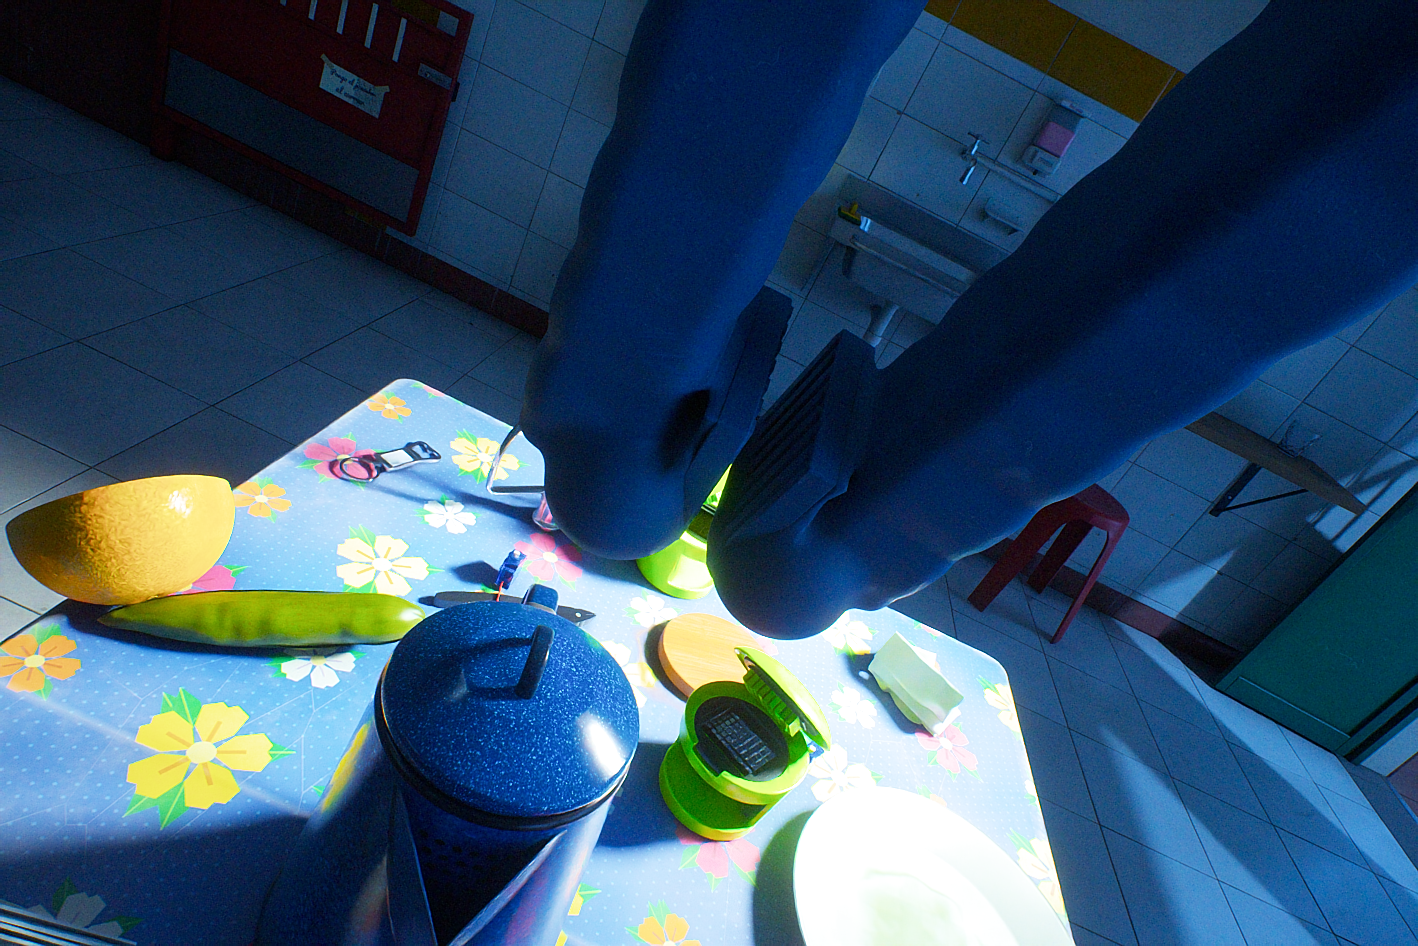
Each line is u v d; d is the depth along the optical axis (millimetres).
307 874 336
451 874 298
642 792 536
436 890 301
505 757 292
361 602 510
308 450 675
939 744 709
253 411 1879
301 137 2606
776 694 510
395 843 297
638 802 528
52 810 384
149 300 2059
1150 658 2818
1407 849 2475
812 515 142
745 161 99
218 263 2349
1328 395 2519
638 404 136
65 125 2648
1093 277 102
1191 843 2039
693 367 127
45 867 365
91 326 1880
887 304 2382
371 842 304
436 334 2558
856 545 147
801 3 84
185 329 2024
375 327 2432
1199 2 2155
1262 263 91
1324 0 86
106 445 1604
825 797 601
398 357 2348
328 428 710
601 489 141
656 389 132
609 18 2388
